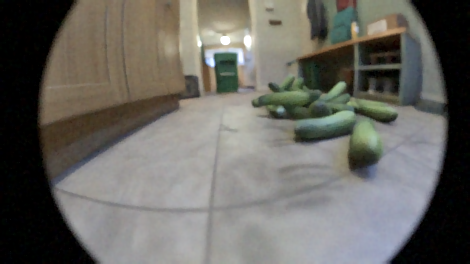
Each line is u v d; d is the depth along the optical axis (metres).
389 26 0.365
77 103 0.121
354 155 0.113
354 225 0.058
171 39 0.559
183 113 0.554
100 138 0.210
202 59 2.005
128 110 0.329
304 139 0.214
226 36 4.384
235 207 0.096
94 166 0.136
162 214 0.084
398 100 0.408
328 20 1.079
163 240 0.061
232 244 0.064
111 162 0.156
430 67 0.293
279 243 0.062
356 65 0.654
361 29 0.735
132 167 0.149
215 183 0.128
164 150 0.206
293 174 0.131
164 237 0.064
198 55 1.611
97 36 0.148
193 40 1.534
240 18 3.245
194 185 0.124
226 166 0.158
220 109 0.573
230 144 0.221
